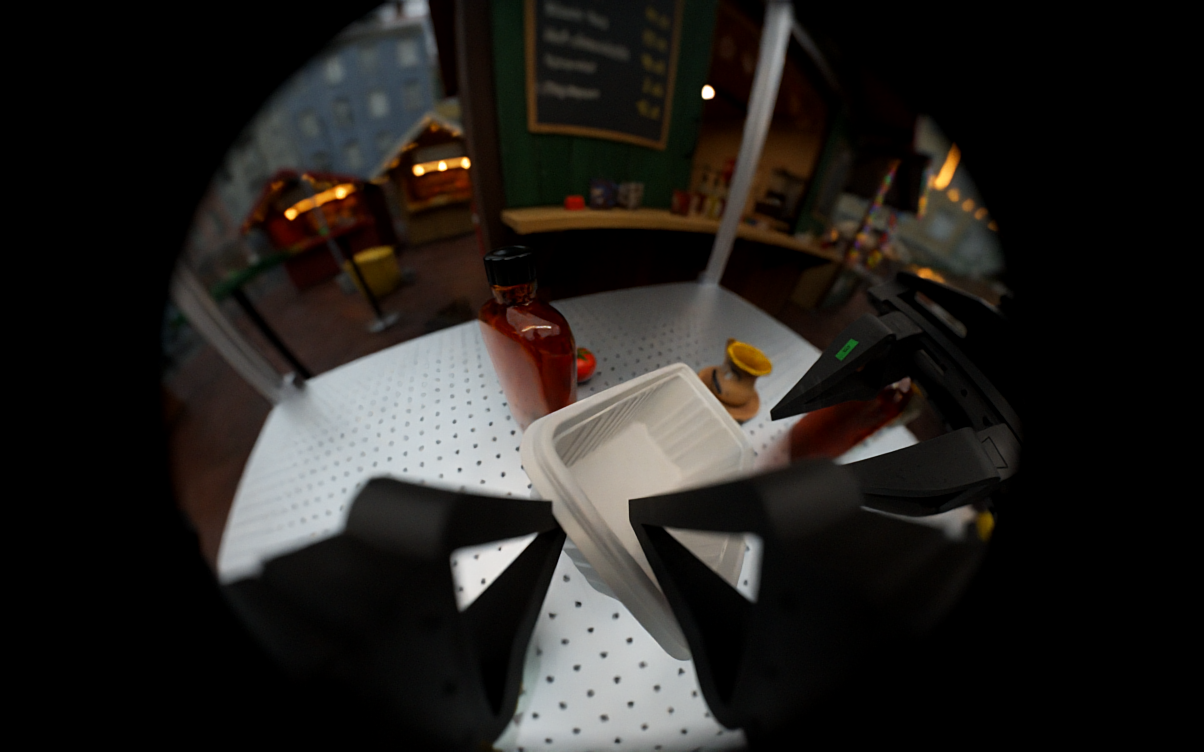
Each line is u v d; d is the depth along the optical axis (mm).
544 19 211
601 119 484
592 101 433
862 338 71
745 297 1692
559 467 68
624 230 883
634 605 55
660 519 55
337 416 264
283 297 3411
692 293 595
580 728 80
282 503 156
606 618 146
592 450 175
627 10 217
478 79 308
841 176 959
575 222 487
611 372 353
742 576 163
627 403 130
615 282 1072
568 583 166
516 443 263
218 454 651
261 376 216
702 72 405
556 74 344
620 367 361
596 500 151
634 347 400
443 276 2763
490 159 495
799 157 1282
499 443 261
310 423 248
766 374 244
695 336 437
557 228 481
